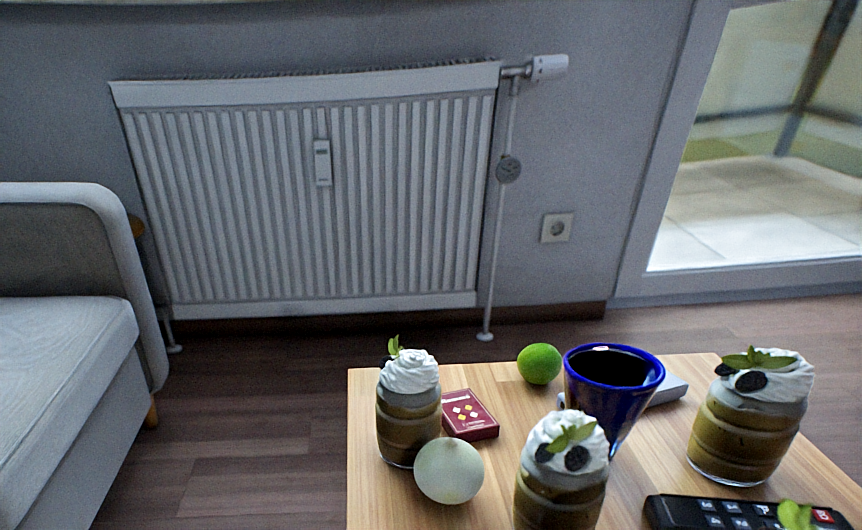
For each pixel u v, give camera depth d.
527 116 1.561
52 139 1.606
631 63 1.503
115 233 1.212
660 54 1.495
